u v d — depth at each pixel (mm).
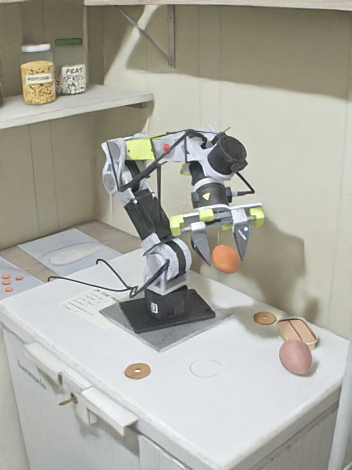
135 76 1620
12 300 1380
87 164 1870
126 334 1243
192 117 1503
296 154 1296
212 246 1585
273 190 1375
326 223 1288
